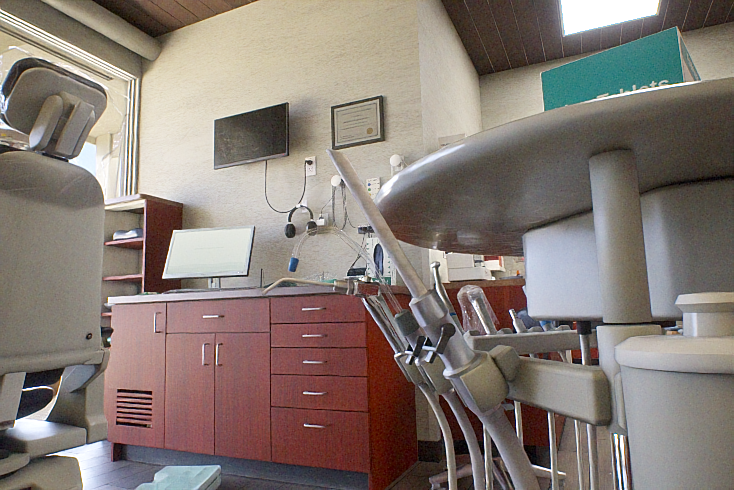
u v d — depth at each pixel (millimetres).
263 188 3055
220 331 2349
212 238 2882
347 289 503
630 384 216
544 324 887
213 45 3363
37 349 1072
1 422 1035
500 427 358
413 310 363
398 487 2097
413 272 363
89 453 2762
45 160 1031
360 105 2815
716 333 206
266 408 2198
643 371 206
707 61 3643
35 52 4401
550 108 528
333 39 2957
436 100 2968
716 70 3613
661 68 459
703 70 3648
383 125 2746
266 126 2953
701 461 185
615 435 551
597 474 498
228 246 2835
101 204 1164
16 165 979
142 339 2556
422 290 362
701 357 185
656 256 358
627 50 480
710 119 262
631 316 280
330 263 2803
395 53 2773
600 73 496
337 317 2099
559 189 372
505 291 2444
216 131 3115
